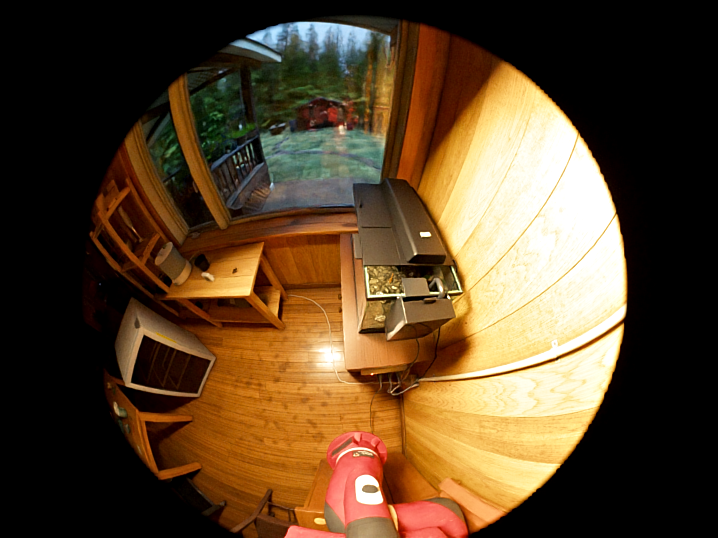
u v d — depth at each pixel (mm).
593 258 71
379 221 509
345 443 417
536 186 171
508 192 260
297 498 603
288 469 773
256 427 937
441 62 163
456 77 187
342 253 855
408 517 99
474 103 212
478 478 201
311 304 1494
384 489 428
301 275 1397
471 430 352
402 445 921
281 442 902
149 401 688
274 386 1134
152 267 963
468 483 223
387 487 443
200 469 500
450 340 582
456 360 529
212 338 1262
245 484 581
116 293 814
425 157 605
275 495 582
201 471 489
